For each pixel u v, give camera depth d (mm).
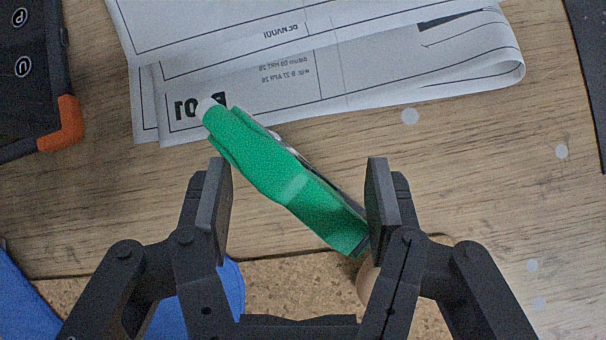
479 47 280
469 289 121
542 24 309
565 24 307
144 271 131
